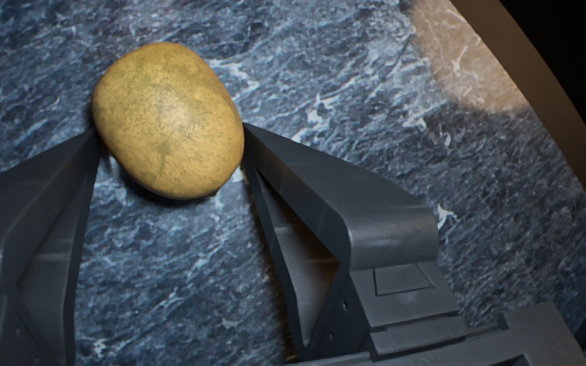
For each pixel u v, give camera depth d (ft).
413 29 0.577
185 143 0.352
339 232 0.270
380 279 0.263
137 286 0.484
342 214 0.267
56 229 0.348
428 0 0.585
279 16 0.528
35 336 0.245
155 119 0.342
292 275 0.371
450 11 0.594
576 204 0.661
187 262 0.499
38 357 0.245
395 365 0.225
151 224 0.489
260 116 0.522
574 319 0.664
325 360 0.232
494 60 0.614
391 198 0.292
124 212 0.481
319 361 0.231
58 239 0.343
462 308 0.596
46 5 0.452
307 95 0.537
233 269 0.513
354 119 0.553
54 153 0.338
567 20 4.195
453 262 0.591
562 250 0.652
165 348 0.491
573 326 0.664
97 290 0.471
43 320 0.303
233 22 0.513
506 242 0.617
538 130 0.636
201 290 0.503
